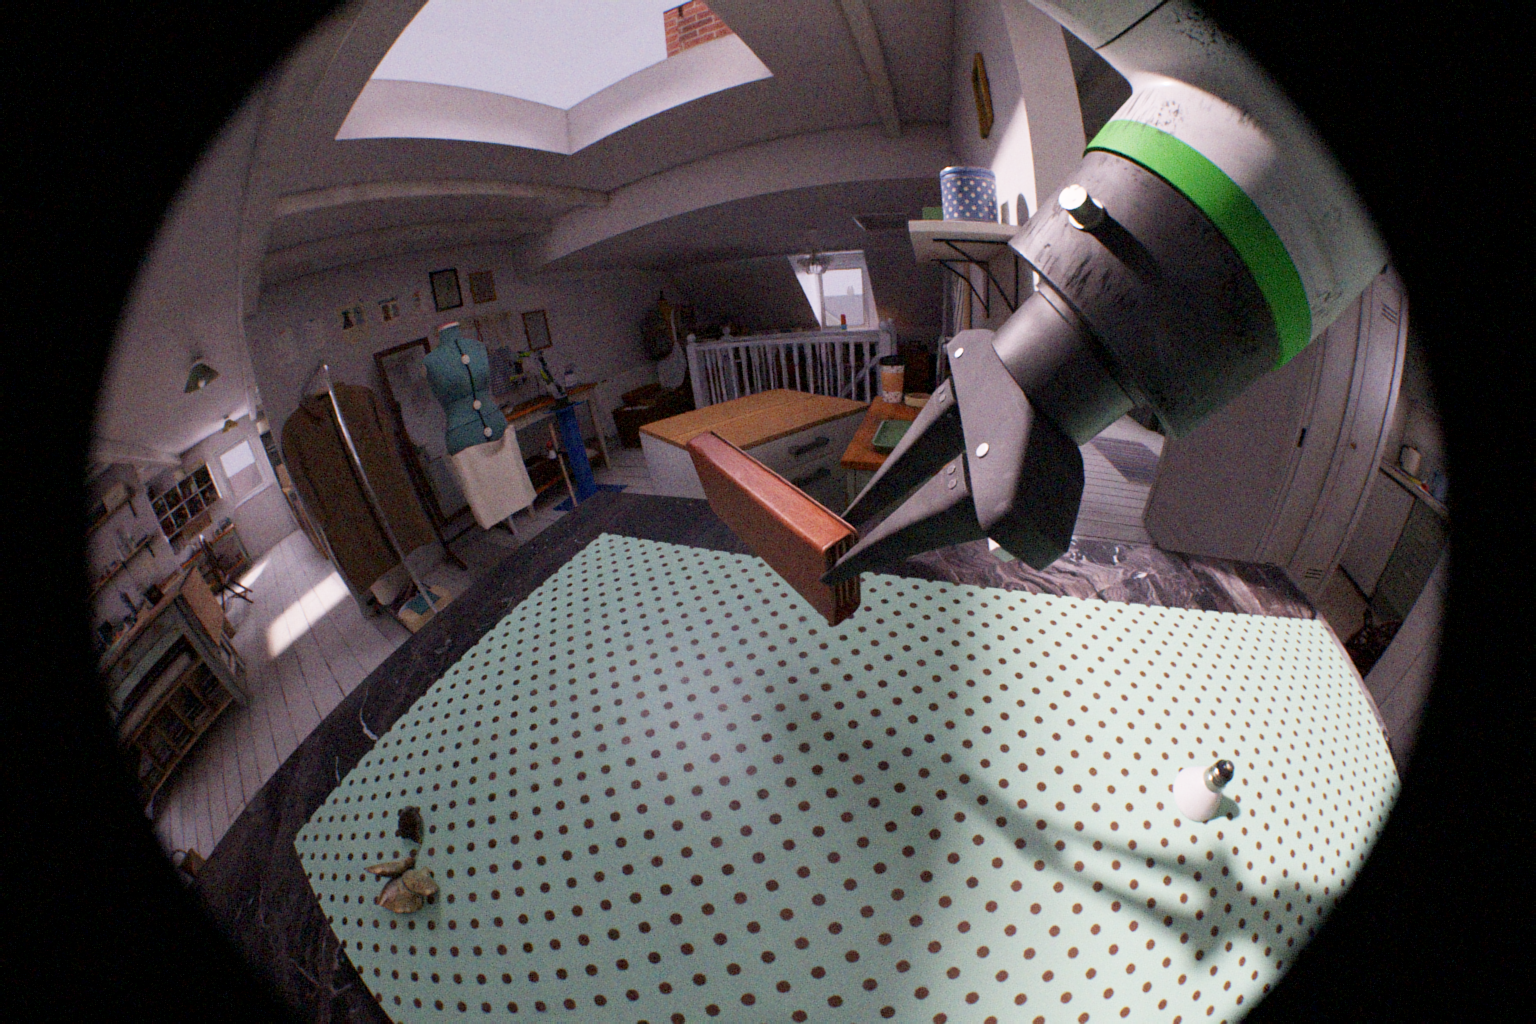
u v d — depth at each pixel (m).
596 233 2.176
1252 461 0.907
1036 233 0.088
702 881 0.242
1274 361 0.051
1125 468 2.581
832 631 0.478
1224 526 1.113
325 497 1.123
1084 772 0.261
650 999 0.152
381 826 0.235
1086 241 0.072
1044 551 0.115
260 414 3.011
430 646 0.497
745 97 1.079
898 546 0.191
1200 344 0.061
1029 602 0.468
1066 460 0.116
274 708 1.088
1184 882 0.131
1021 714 0.335
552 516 2.799
